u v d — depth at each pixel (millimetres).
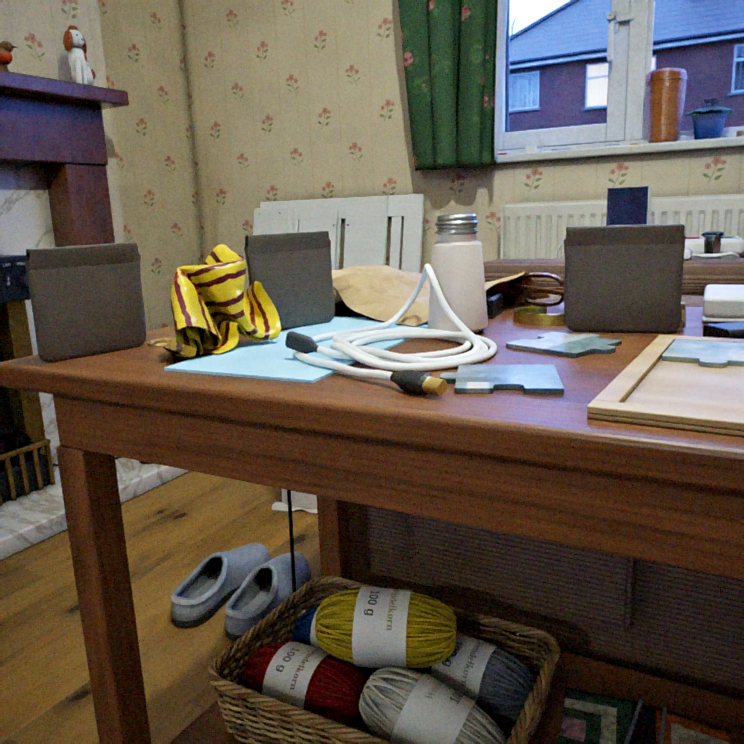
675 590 883
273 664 747
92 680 665
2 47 1721
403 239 2460
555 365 500
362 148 2508
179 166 2826
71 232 1947
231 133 2775
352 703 707
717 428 340
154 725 1026
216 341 586
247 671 768
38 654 1206
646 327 609
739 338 552
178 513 1766
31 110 1789
